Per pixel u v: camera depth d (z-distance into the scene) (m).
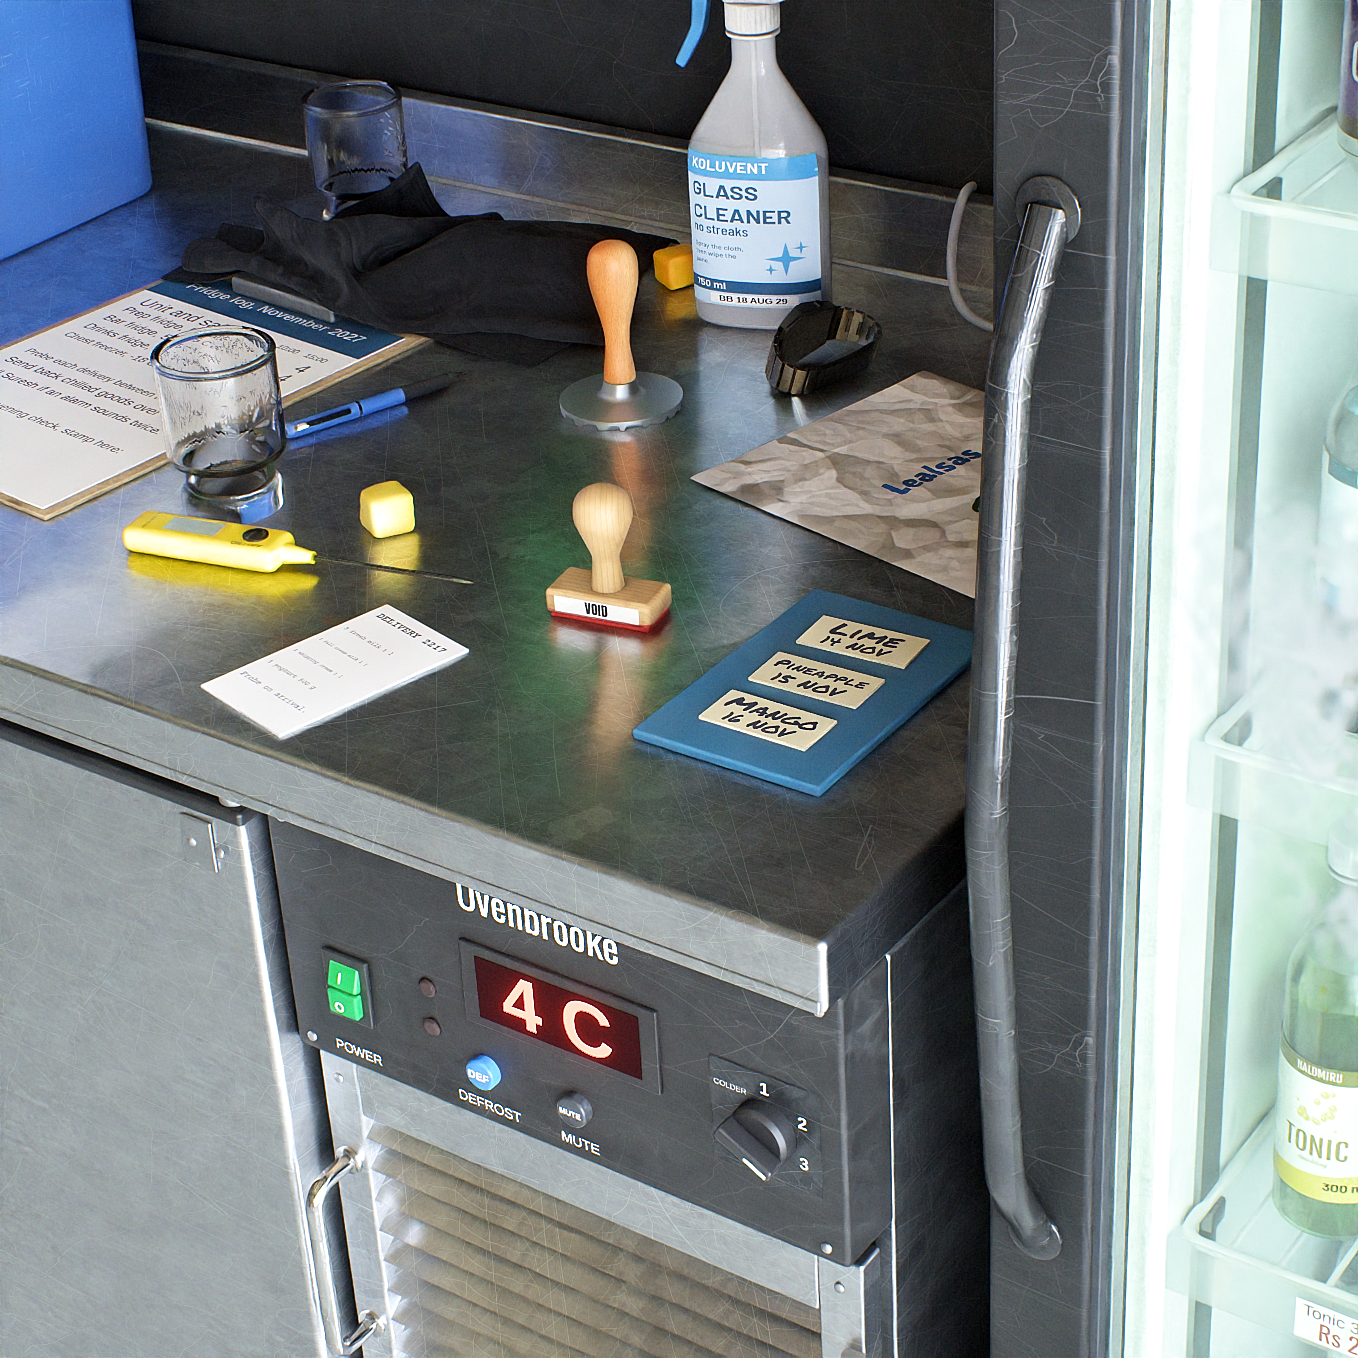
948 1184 1.440
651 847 1.334
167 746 1.473
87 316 1.922
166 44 2.253
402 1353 1.657
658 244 1.970
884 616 1.502
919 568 1.554
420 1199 1.582
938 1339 1.480
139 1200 1.688
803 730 1.403
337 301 1.875
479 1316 1.596
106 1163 1.691
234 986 1.534
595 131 2.023
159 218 2.088
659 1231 1.457
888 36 1.880
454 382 1.798
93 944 1.595
